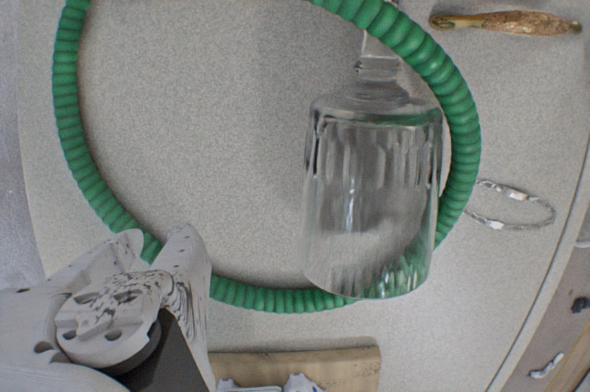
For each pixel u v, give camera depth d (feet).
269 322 0.903
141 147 0.732
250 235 0.808
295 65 0.673
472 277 0.858
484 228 0.805
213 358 0.921
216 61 0.669
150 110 0.703
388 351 0.948
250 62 0.670
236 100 0.698
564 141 0.721
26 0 0.594
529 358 5.228
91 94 0.686
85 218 0.794
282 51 0.663
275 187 0.766
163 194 0.771
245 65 0.672
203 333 0.321
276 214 0.789
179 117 0.709
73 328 0.202
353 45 0.658
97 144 0.727
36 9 0.606
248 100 0.698
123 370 0.191
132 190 0.768
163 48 0.657
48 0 0.601
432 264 0.840
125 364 0.191
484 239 0.816
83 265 0.372
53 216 0.793
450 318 0.907
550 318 4.877
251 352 0.945
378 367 0.907
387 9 0.451
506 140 0.724
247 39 0.654
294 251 0.824
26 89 0.674
